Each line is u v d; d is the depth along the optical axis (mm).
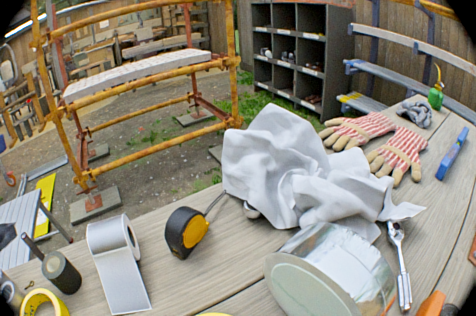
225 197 412
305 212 352
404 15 1483
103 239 265
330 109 2400
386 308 142
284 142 404
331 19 1800
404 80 1534
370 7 1766
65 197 1698
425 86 1473
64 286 237
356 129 520
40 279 258
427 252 268
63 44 5104
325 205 280
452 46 1181
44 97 3273
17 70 4713
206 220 372
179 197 1672
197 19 4866
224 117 2074
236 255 318
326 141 509
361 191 289
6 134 3314
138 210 1579
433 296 178
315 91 2735
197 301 262
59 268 236
